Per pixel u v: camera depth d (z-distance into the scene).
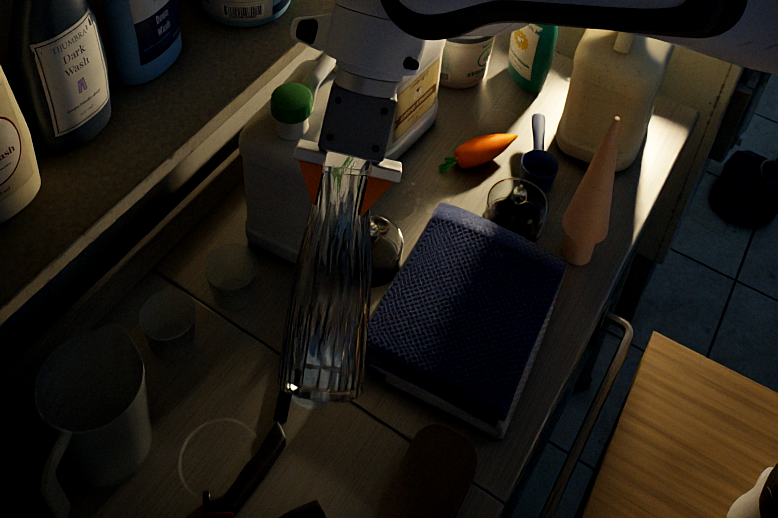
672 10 0.578
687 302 2.212
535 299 1.150
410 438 1.051
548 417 1.077
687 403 1.109
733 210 2.399
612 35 1.294
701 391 1.122
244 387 1.094
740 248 2.348
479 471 1.022
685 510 1.008
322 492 0.999
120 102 0.936
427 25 0.638
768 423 1.091
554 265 1.192
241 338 1.146
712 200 2.459
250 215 1.219
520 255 1.200
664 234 1.948
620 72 1.273
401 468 1.002
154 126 0.910
